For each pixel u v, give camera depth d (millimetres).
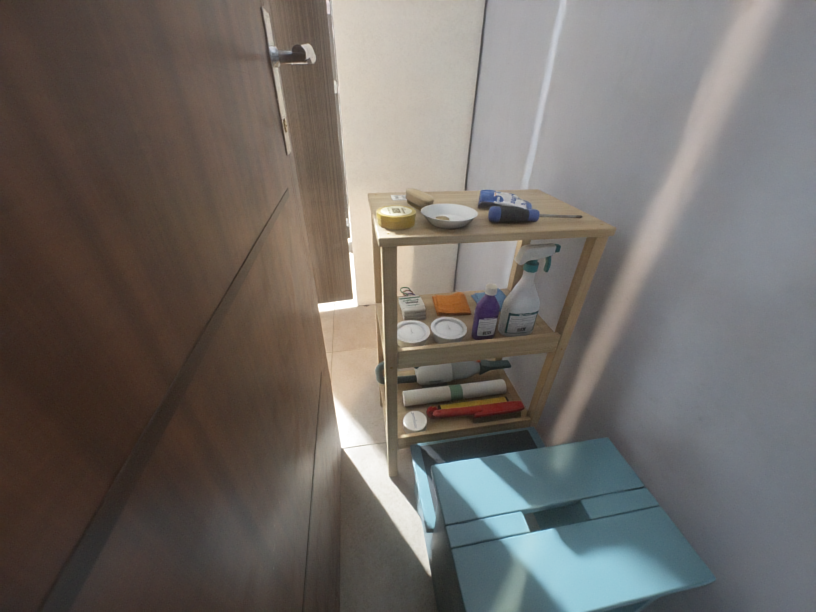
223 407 219
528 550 456
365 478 981
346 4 1101
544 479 541
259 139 362
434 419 988
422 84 1266
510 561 445
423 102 1300
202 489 184
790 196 403
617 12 630
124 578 123
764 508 455
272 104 442
